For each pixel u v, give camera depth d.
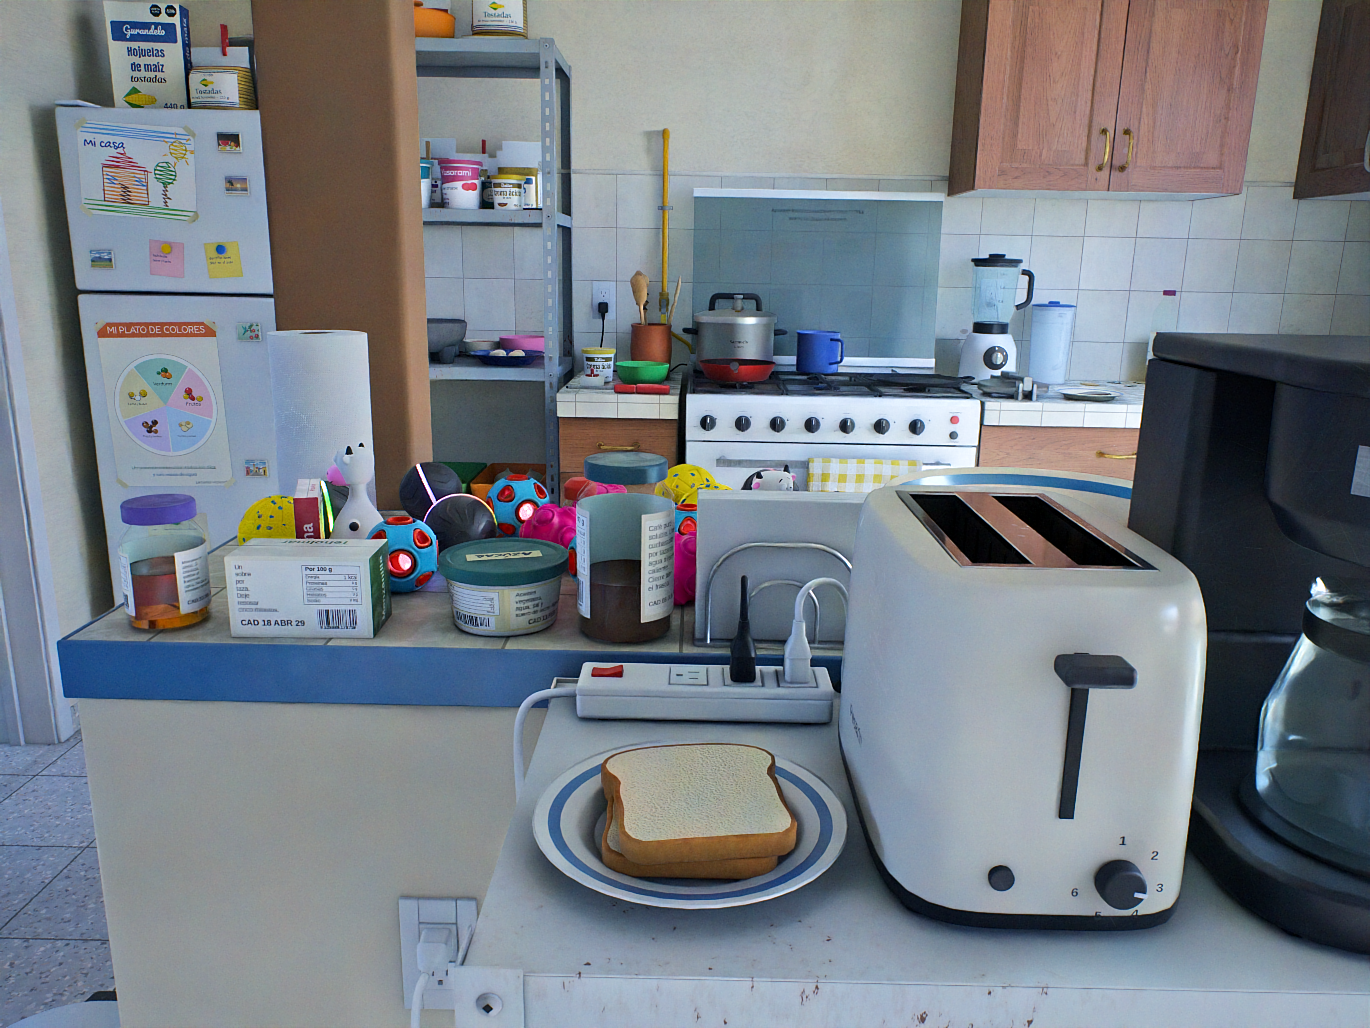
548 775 0.693
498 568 0.870
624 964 0.508
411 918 0.915
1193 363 0.622
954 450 2.641
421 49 2.643
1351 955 0.525
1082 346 3.201
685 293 3.174
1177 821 0.522
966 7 2.914
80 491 2.702
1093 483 1.103
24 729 2.610
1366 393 0.474
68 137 2.441
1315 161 2.986
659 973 0.502
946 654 0.509
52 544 2.588
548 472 2.904
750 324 2.848
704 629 0.865
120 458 2.626
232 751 0.883
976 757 0.510
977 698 0.505
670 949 0.520
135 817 0.900
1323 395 0.508
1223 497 0.626
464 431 3.285
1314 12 2.966
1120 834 0.516
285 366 1.157
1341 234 3.112
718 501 0.843
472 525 1.037
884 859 0.567
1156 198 3.008
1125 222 3.110
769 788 0.607
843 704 0.708
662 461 0.855
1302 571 0.637
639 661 0.849
